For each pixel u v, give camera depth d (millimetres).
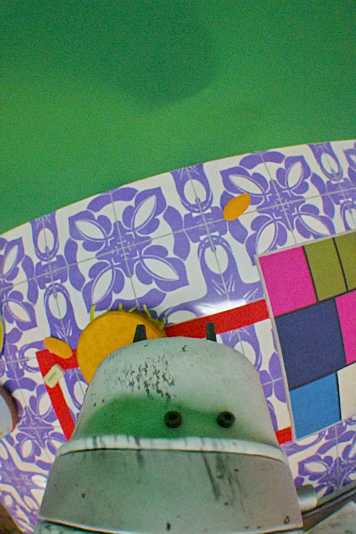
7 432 274
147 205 344
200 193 342
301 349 311
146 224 341
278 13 112
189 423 61
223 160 347
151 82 175
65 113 179
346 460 285
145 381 77
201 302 327
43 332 332
